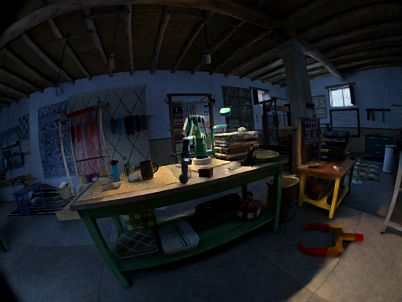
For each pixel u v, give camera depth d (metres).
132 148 3.365
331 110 4.025
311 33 1.804
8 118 1.200
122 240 0.834
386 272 0.268
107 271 0.727
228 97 4.463
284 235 1.133
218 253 1.044
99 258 0.843
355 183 1.717
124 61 2.536
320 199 1.416
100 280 0.615
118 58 2.331
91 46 1.571
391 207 0.568
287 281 0.649
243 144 1.237
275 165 1.034
